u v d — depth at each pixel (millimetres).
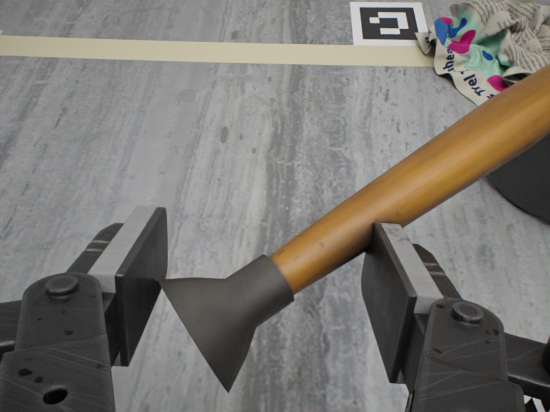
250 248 273
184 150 319
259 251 272
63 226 283
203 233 279
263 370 232
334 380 229
